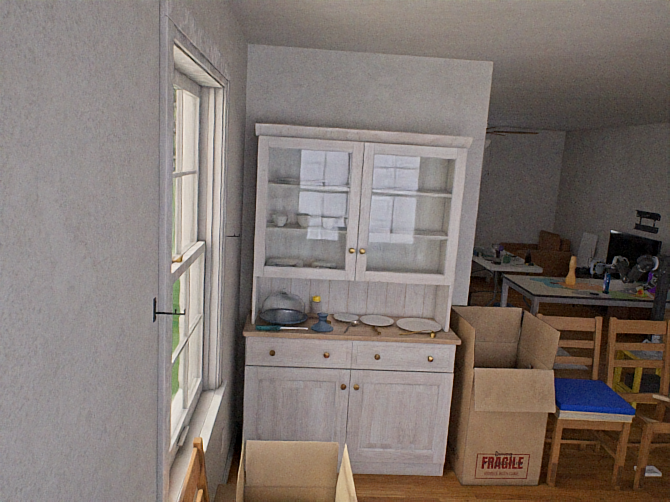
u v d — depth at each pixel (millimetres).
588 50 2836
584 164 8287
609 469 3490
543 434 3200
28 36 642
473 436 3162
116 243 995
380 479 3224
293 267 3114
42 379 722
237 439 3571
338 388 3137
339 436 3190
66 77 750
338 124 3309
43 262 708
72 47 765
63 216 762
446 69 3287
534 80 3911
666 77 3490
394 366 3133
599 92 4319
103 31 880
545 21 2324
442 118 3336
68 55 753
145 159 1158
